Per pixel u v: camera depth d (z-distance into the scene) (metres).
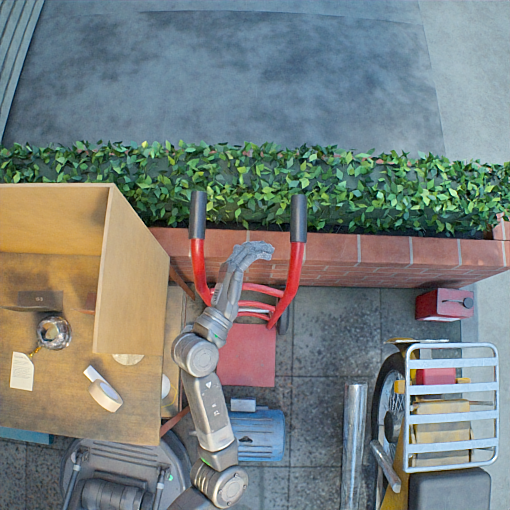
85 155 1.258
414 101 2.175
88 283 1.192
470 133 2.137
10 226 0.936
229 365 1.826
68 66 2.214
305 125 2.124
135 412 1.108
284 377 1.826
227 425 0.800
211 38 2.258
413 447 1.043
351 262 1.446
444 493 0.983
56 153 1.260
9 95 2.095
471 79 2.227
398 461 1.195
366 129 2.125
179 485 1.480
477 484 0.987
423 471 1.029
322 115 2.140
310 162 1.260
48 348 1.110
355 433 1.488
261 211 1.411
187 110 2.139
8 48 2.032
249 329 1.866
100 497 1.358
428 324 1.885
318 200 1.233
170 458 1.505
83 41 2.258
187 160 1.248
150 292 0.994
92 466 1.489
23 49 2.171
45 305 1.170
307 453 1.746
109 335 0.695
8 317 1.163
